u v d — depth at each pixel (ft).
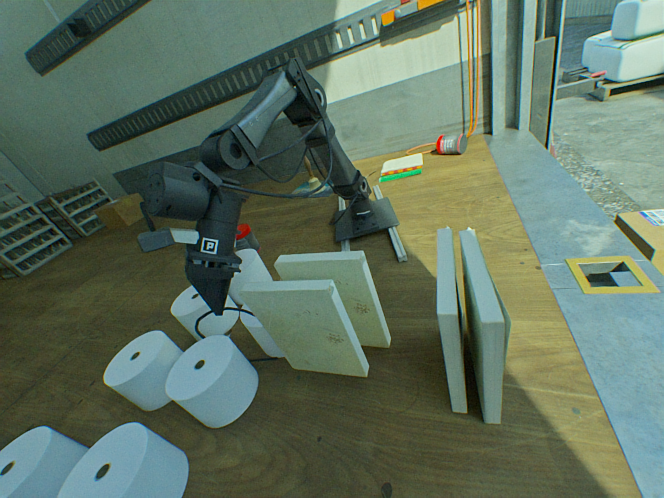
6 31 5.020
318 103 1.877
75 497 1.122
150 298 2.989
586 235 1.837
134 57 4.668
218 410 1.456
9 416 2.130
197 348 1.635
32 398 2.224
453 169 3.283
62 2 4.423
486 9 3.166
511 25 3.224
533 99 3.473
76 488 1.152
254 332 1.678
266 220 3.778
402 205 2.949
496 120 3.642
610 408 1.082
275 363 1.771
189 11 4.014
